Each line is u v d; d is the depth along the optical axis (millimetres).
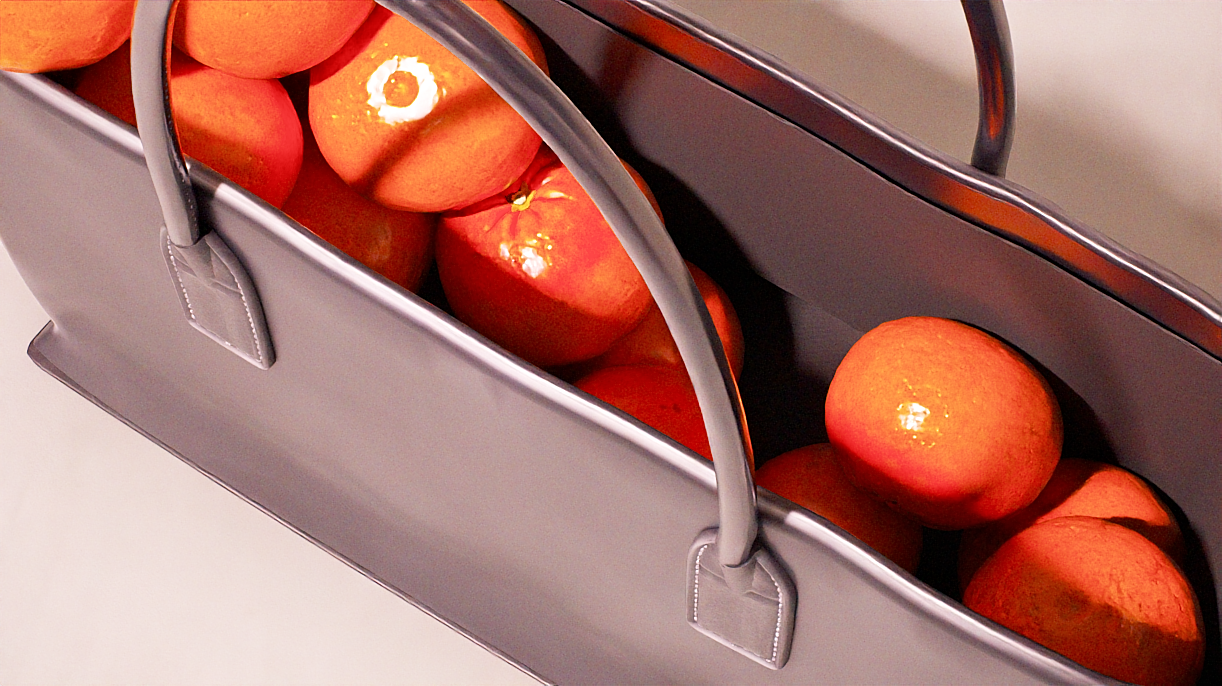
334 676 919
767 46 983
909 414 818
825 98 751
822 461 866
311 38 792
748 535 711
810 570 733
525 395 735
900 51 980
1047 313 802
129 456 948
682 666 852
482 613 908
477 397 757
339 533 922
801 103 771
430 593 916
